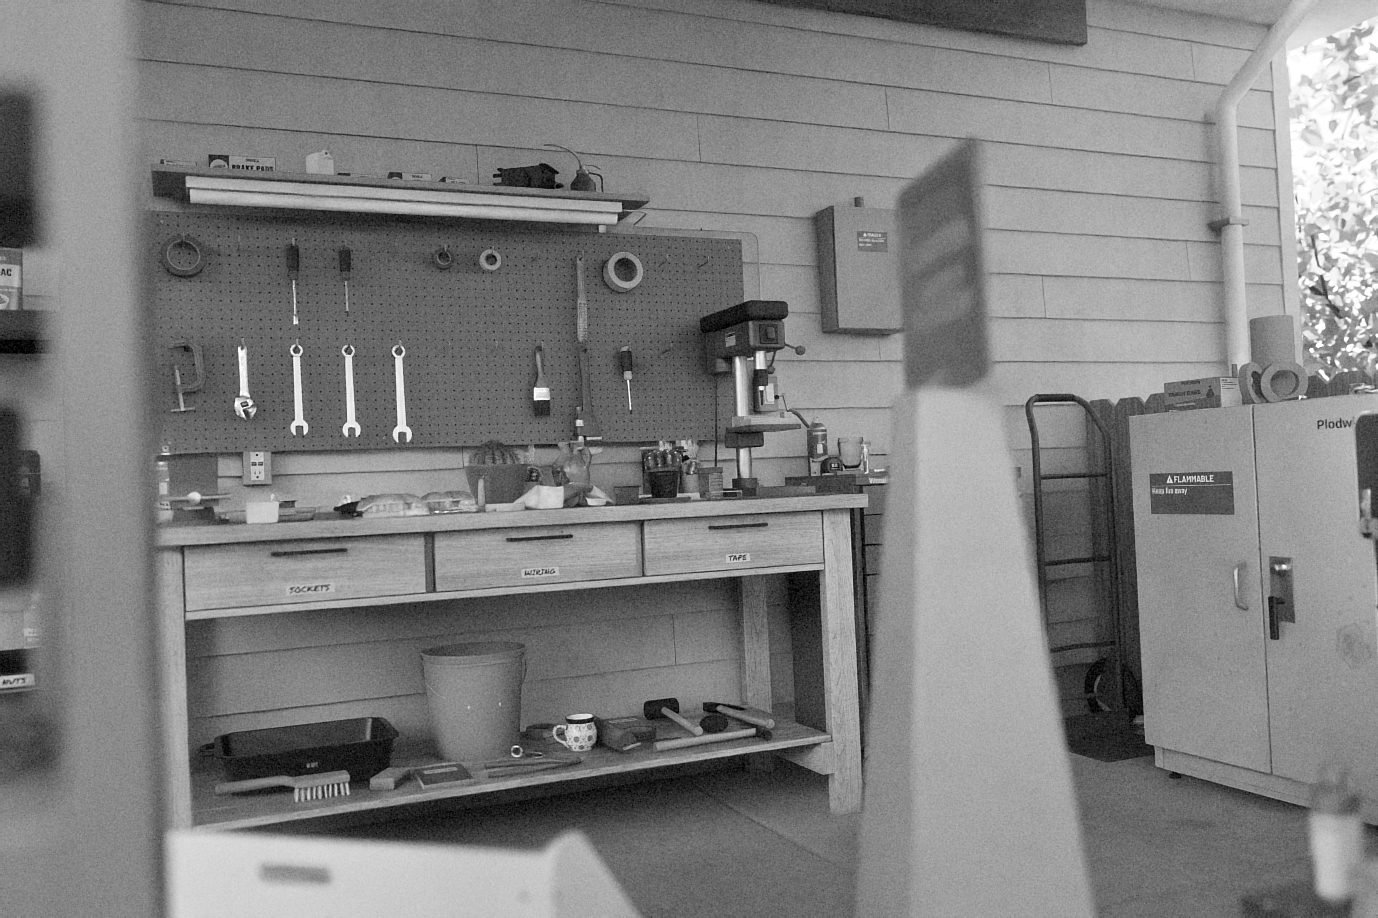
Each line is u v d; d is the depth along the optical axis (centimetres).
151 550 93.7
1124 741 398.9
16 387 305.9
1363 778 287.6
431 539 286.8
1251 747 317.6
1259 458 312.3
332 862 126.6
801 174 403.4
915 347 140.4
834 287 394.6
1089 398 450.1
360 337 335.7
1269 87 495.3
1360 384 324.0
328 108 340.1
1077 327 449.9
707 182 388.5
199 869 132.1
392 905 124.2
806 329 401.7
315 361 330.5
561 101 369.5
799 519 325.8
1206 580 329.8
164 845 93.3
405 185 320.8
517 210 337.8
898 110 419.8
